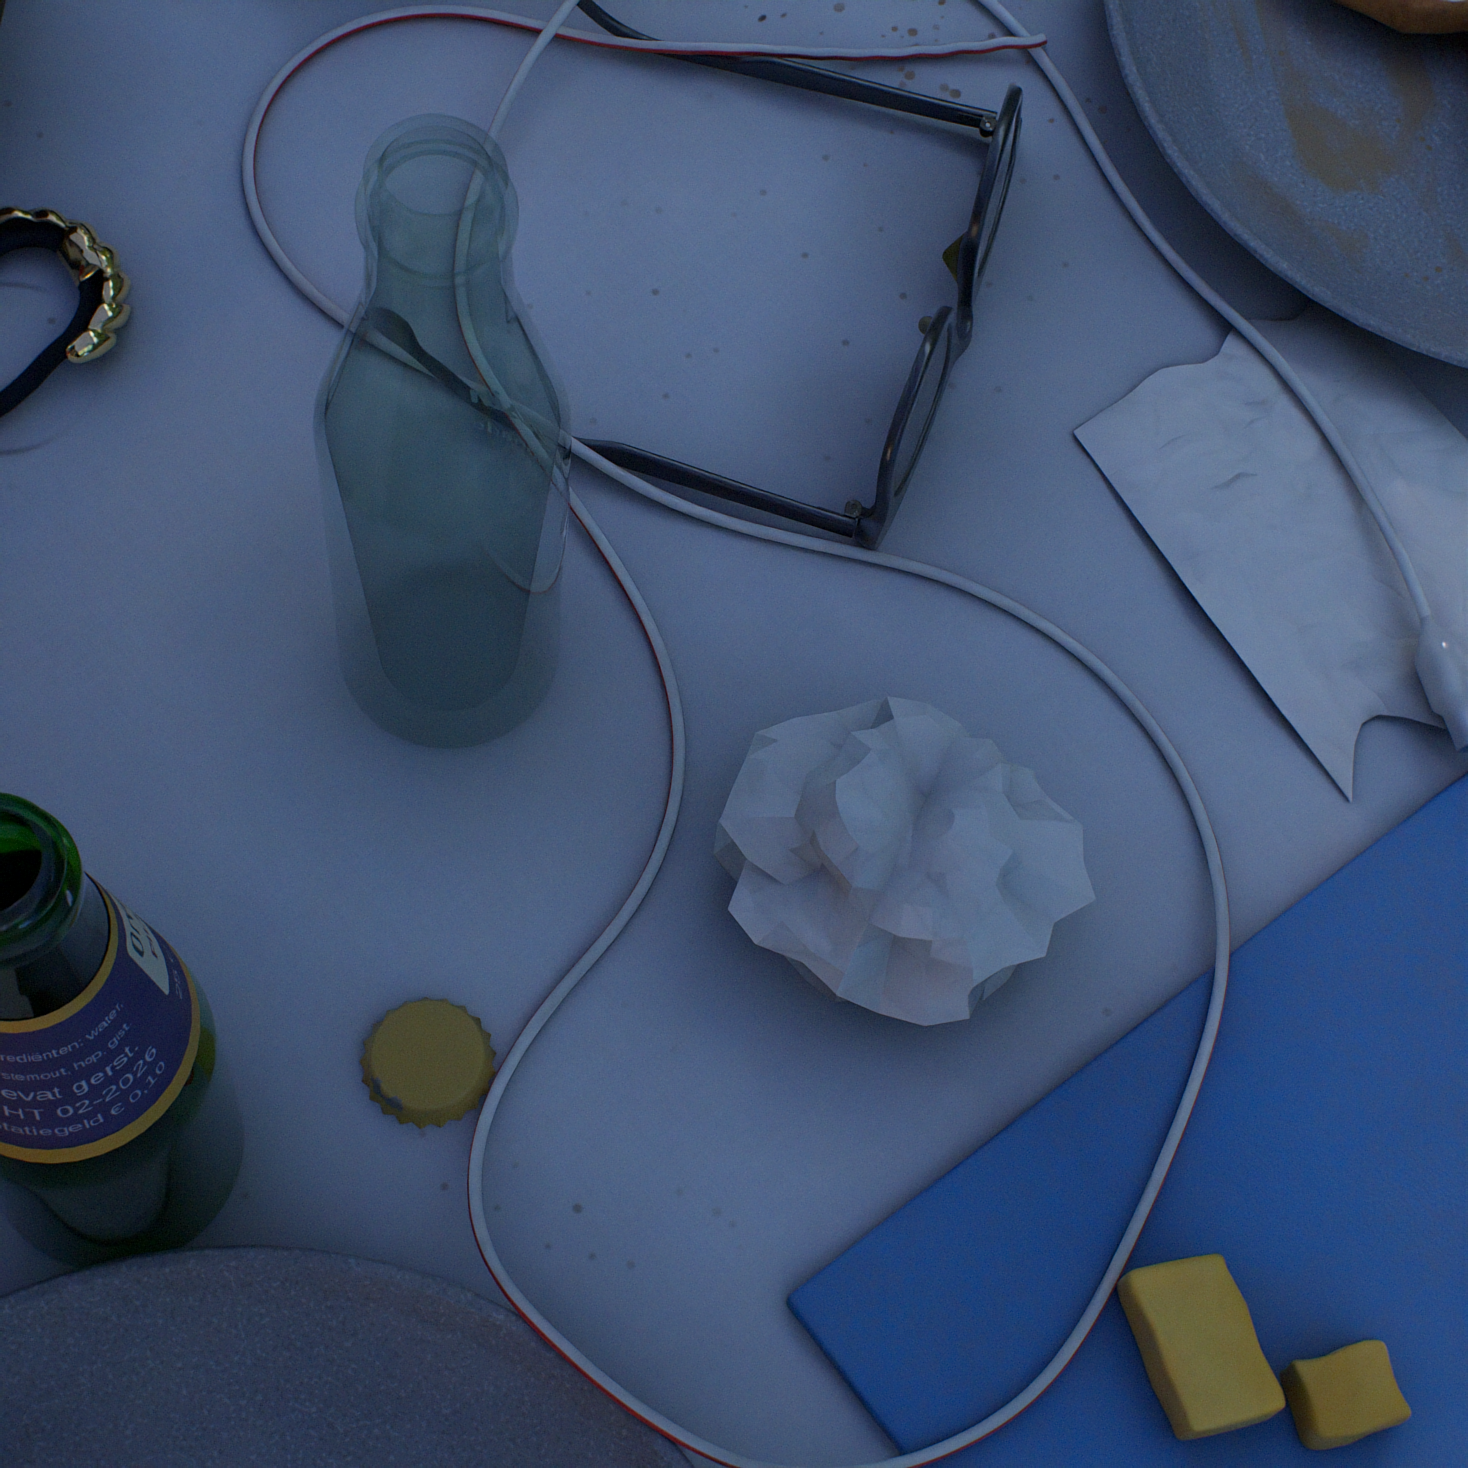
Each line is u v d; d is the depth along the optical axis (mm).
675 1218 623
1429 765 686
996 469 711
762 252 733
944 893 612
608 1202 623
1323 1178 633
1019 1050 646
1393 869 667
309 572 683
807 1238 623
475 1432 592
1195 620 697
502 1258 616
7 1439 585
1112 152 756
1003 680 686
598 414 708
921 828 617
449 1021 631
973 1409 605
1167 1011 647
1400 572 698
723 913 654
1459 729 674
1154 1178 626
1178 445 711
